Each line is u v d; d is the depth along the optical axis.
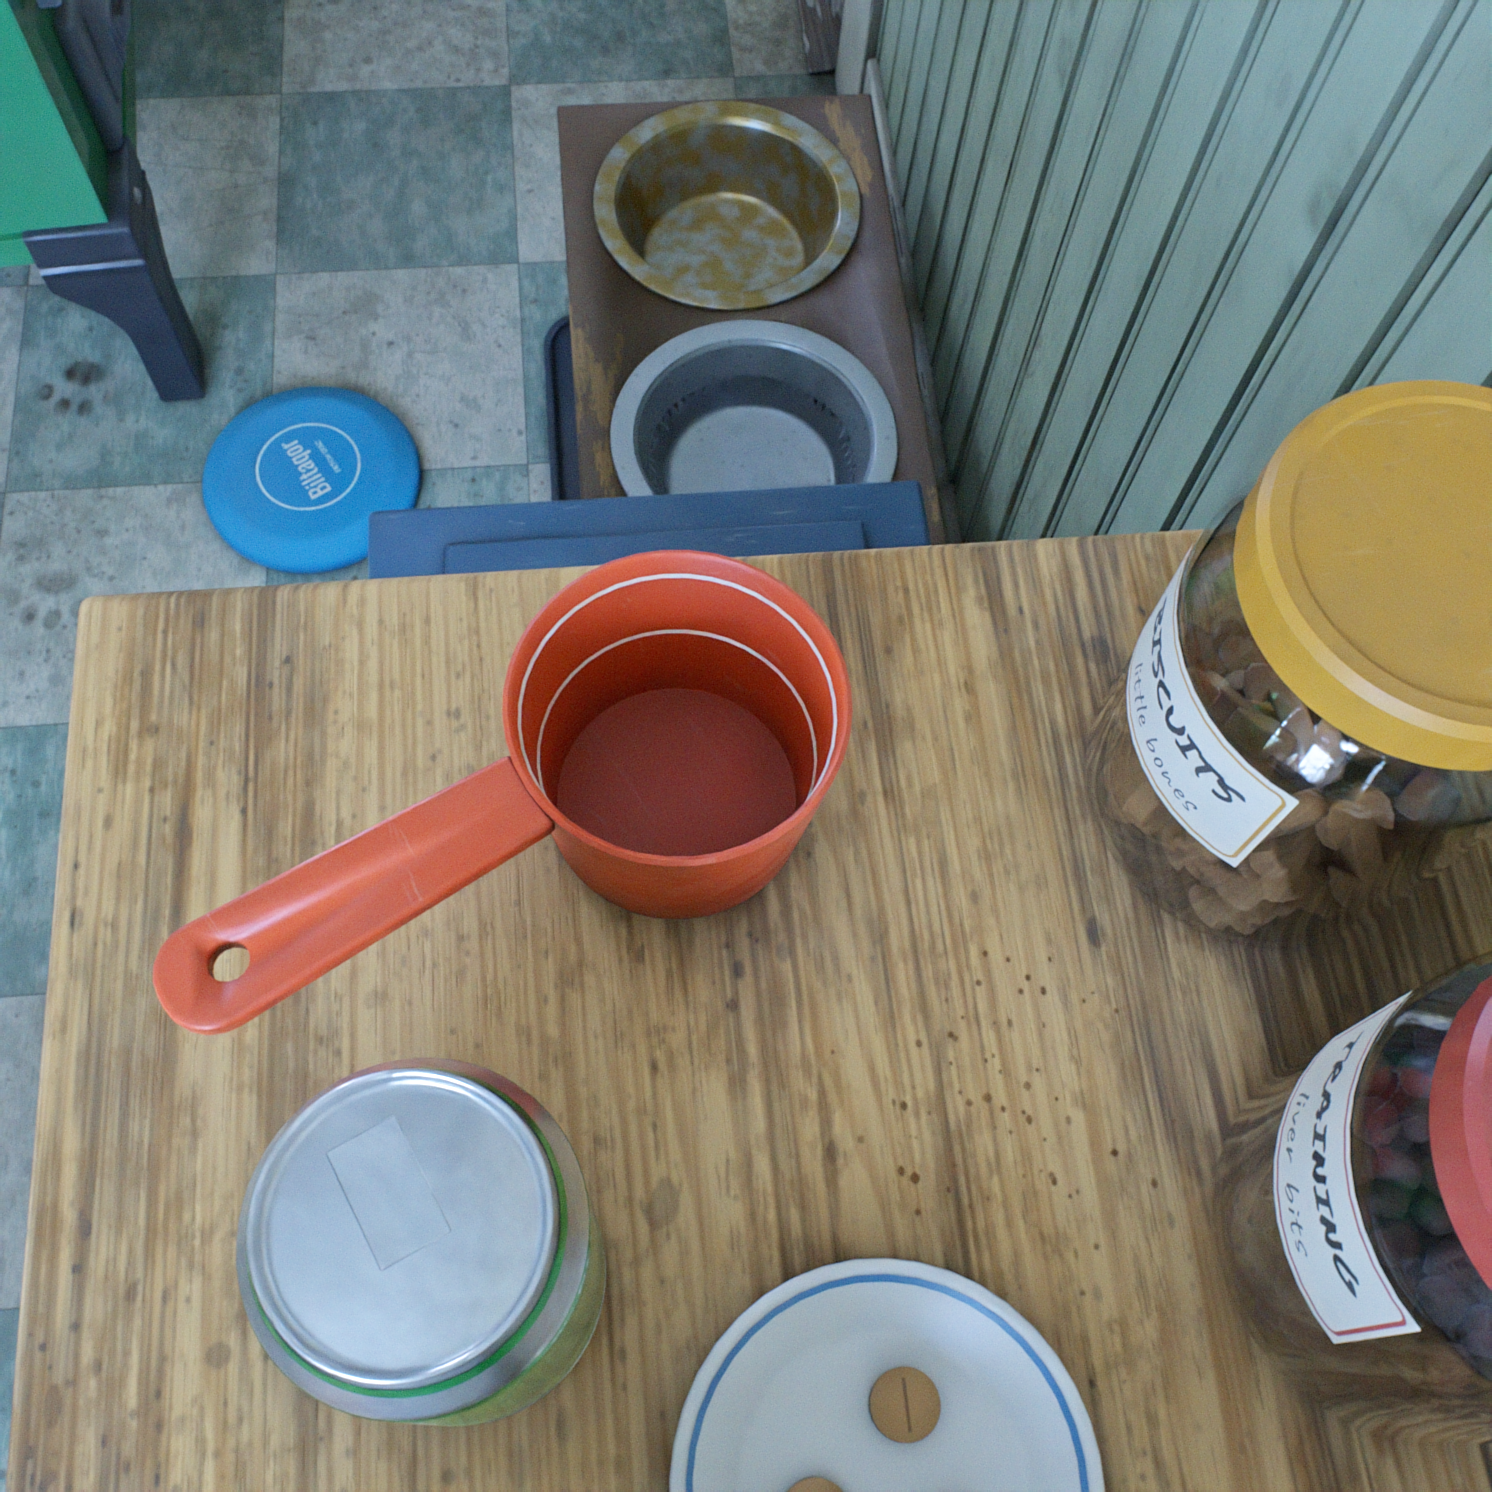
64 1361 0.385
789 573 0.483
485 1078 0.307
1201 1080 0.425
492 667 0.466
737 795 0.450
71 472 1.413
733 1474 0.375
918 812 0.453
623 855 0.374
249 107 1.594
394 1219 0.287
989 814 0.454
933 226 1.270
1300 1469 0.387
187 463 1.422
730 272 1.267
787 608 0.408
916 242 1.348
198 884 0.436
